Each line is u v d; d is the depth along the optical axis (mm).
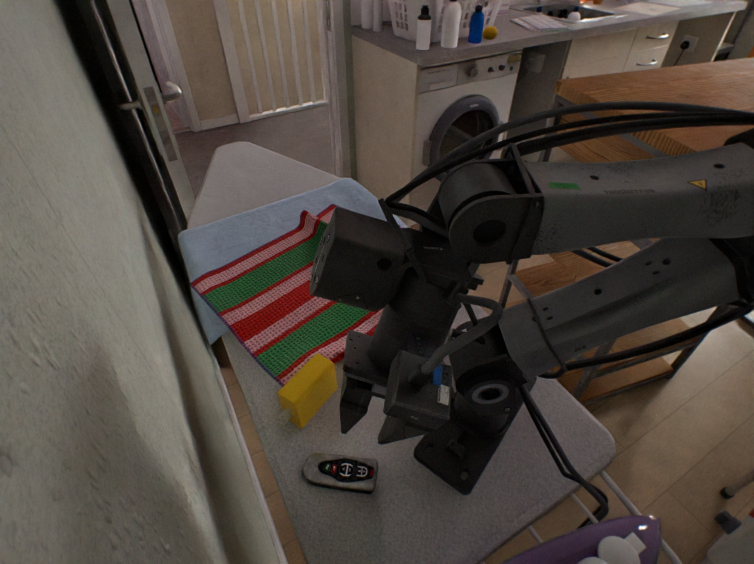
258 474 1321
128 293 471
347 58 2125
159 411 401
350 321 632
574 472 455
